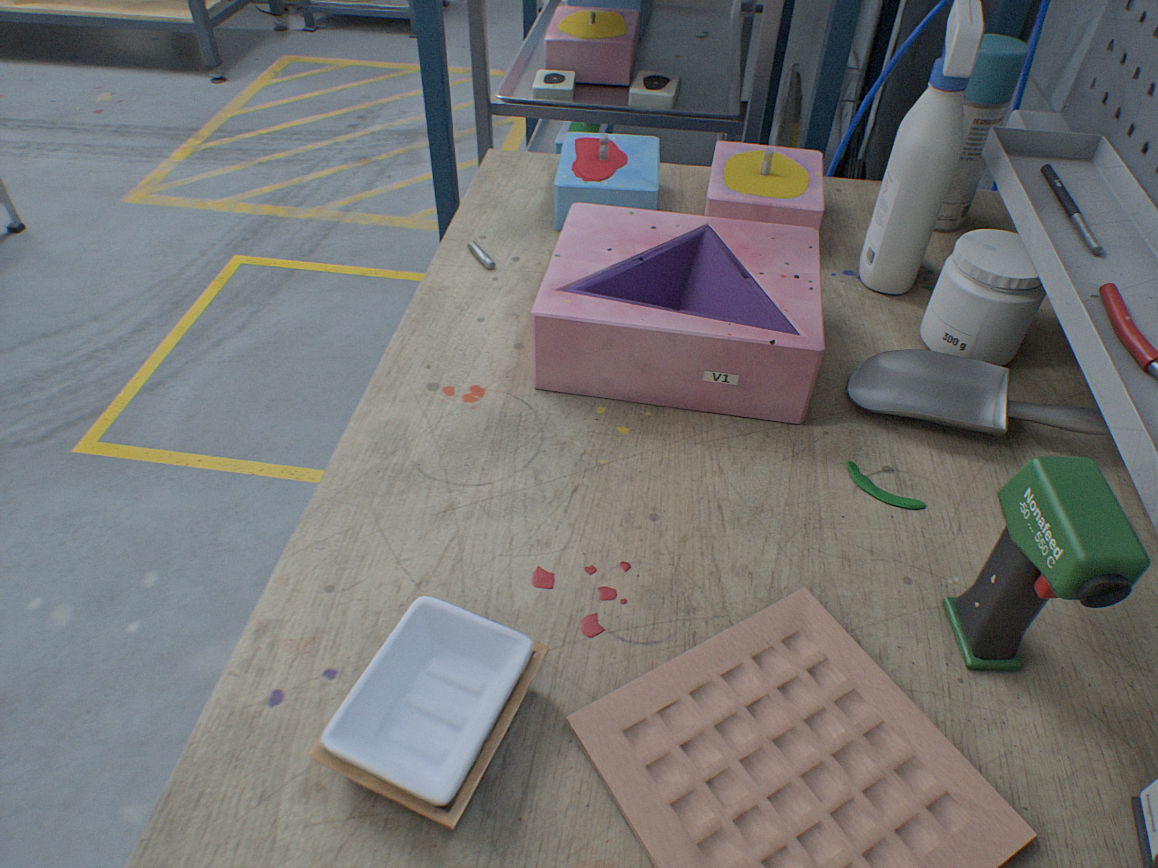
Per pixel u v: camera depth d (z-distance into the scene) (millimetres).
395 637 510
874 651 564
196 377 2135
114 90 3472
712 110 1358
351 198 2826
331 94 3467
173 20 3394
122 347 2221
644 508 654
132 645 1568
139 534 1761
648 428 720
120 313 2332
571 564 613
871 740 509
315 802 485
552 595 593
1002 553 515
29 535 1755
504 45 3914
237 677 543
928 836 468
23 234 2631
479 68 1269
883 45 1791
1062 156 819
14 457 1920
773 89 1892
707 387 715
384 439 706
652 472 682
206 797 486
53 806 1349
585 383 738
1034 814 486
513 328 822
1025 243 699
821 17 1343
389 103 3407
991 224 984
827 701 527
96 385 2107
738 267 751
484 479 674
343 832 473
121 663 1540
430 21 1163
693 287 786
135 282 2444
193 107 3355
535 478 676
